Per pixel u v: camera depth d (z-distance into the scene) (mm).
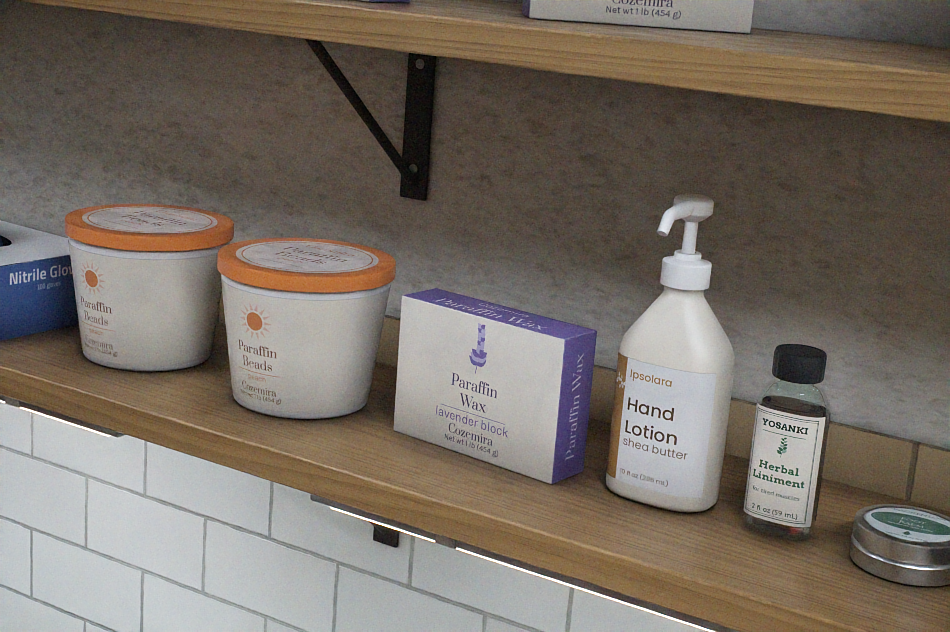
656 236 1099
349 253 1132
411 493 974
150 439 1092
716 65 814
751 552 918
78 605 1494
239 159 1297
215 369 1196
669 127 1079
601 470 1038
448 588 1246
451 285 1202
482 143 1165
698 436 955
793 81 792
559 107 1124
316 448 1038
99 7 1046
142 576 1438
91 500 1458
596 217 1123
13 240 1304
